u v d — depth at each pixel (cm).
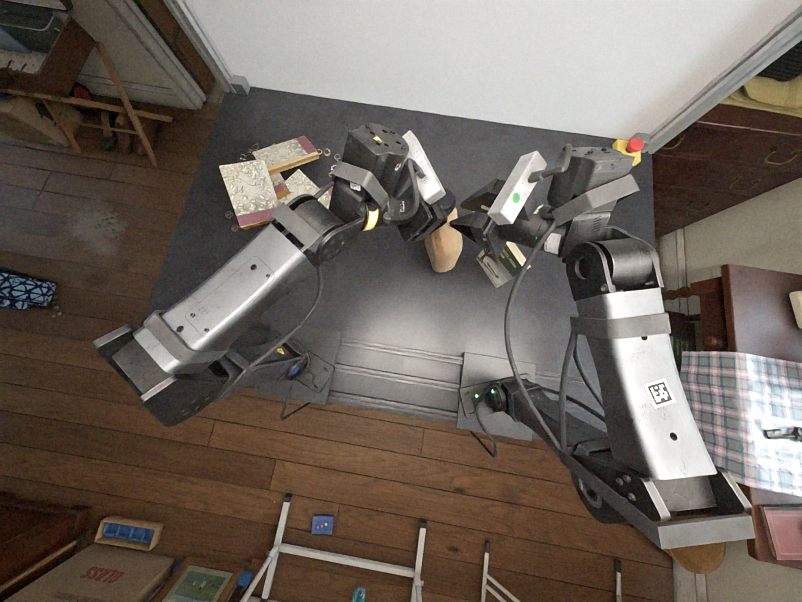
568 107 79.7
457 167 84.6
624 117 80.0
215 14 71.0
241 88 87.4
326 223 29.1
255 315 29.2
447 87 79.6
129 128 184.7
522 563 139.5
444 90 80.7
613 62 66.9
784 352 88.0
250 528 141.7
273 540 140.6
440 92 81.5
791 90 94.4
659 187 131.0
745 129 95.9
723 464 85.0
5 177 183.2
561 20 60.6
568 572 138.9
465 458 149.4
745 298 91.7
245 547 139.9
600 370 28.1
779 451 81.6
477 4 60.2
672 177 123.7
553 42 64.8
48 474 146.3
